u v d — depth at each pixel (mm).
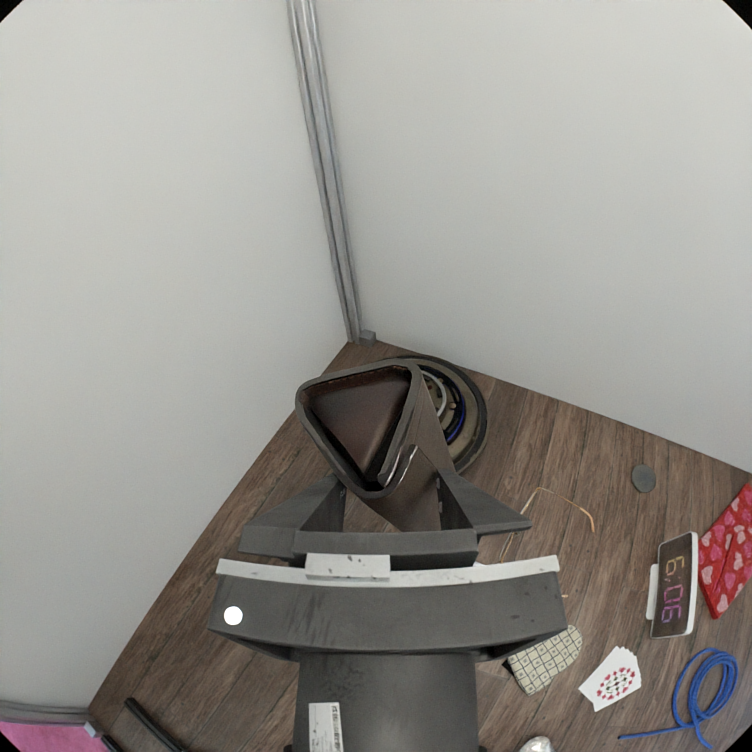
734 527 349
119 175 232
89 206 218
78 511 285
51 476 248
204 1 179
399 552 84
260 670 358
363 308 717
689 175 233
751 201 188
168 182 286
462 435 529
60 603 248
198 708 302
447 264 537
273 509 116
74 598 272
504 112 316
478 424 561
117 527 343
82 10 82
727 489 412
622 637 317
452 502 132
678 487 451
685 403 444
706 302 321
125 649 352
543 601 71
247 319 478
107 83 165
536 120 304
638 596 353
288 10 270
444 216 475
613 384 519
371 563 82
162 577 434
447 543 85
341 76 363
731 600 261
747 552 301
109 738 207
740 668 162
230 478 547
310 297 599
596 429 564
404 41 290
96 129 185
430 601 76
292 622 73
